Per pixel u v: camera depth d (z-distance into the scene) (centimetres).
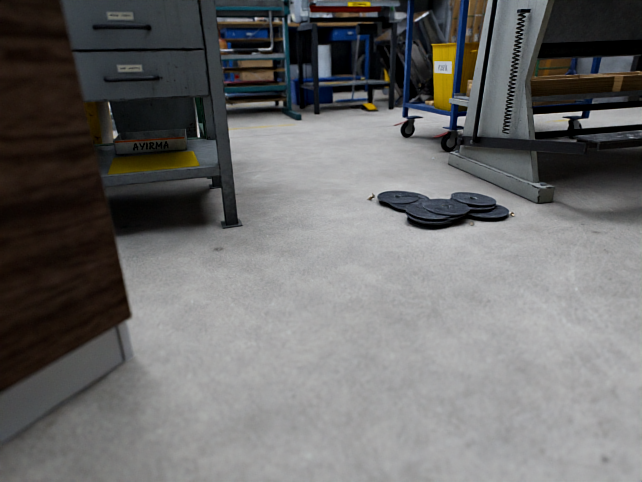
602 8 179.9
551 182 181.1
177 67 121.9
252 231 138.8
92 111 183.4
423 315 92.8
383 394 71.8
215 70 125.5
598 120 324.0
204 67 124.0
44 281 63.7
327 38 582.1
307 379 75.4
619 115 343.2
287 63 374.0
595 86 206.4
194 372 77.8
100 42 114.5
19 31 55.8
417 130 305.6
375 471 58.8
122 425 67.2
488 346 82.7
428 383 73.9
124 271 115.0
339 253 122.2
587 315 91.6
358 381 74.7
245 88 371.8
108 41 115.0
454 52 225.6
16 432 66.2
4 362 61.0
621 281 104.4
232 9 340.9
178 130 172.6
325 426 65.9
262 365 79.1
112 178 127.5
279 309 96.2
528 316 91.7
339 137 287.9
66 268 66.2
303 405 69.9
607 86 207.9
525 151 162.2
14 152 57.5
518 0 157.6
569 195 164.8
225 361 80.4
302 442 63.4
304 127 329.7
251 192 178.0
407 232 135.2
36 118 59.1
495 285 103.8
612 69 404.1
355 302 98.1
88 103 181.9
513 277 107.3
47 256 63.5
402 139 276.2
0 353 60.3
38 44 57.9
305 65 574.2
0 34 54.1
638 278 105.6
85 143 65.4
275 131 315.7
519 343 83.4
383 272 111.1
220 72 126.0
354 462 60.1
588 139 131.3
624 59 392.6
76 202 65.8
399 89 510.6
